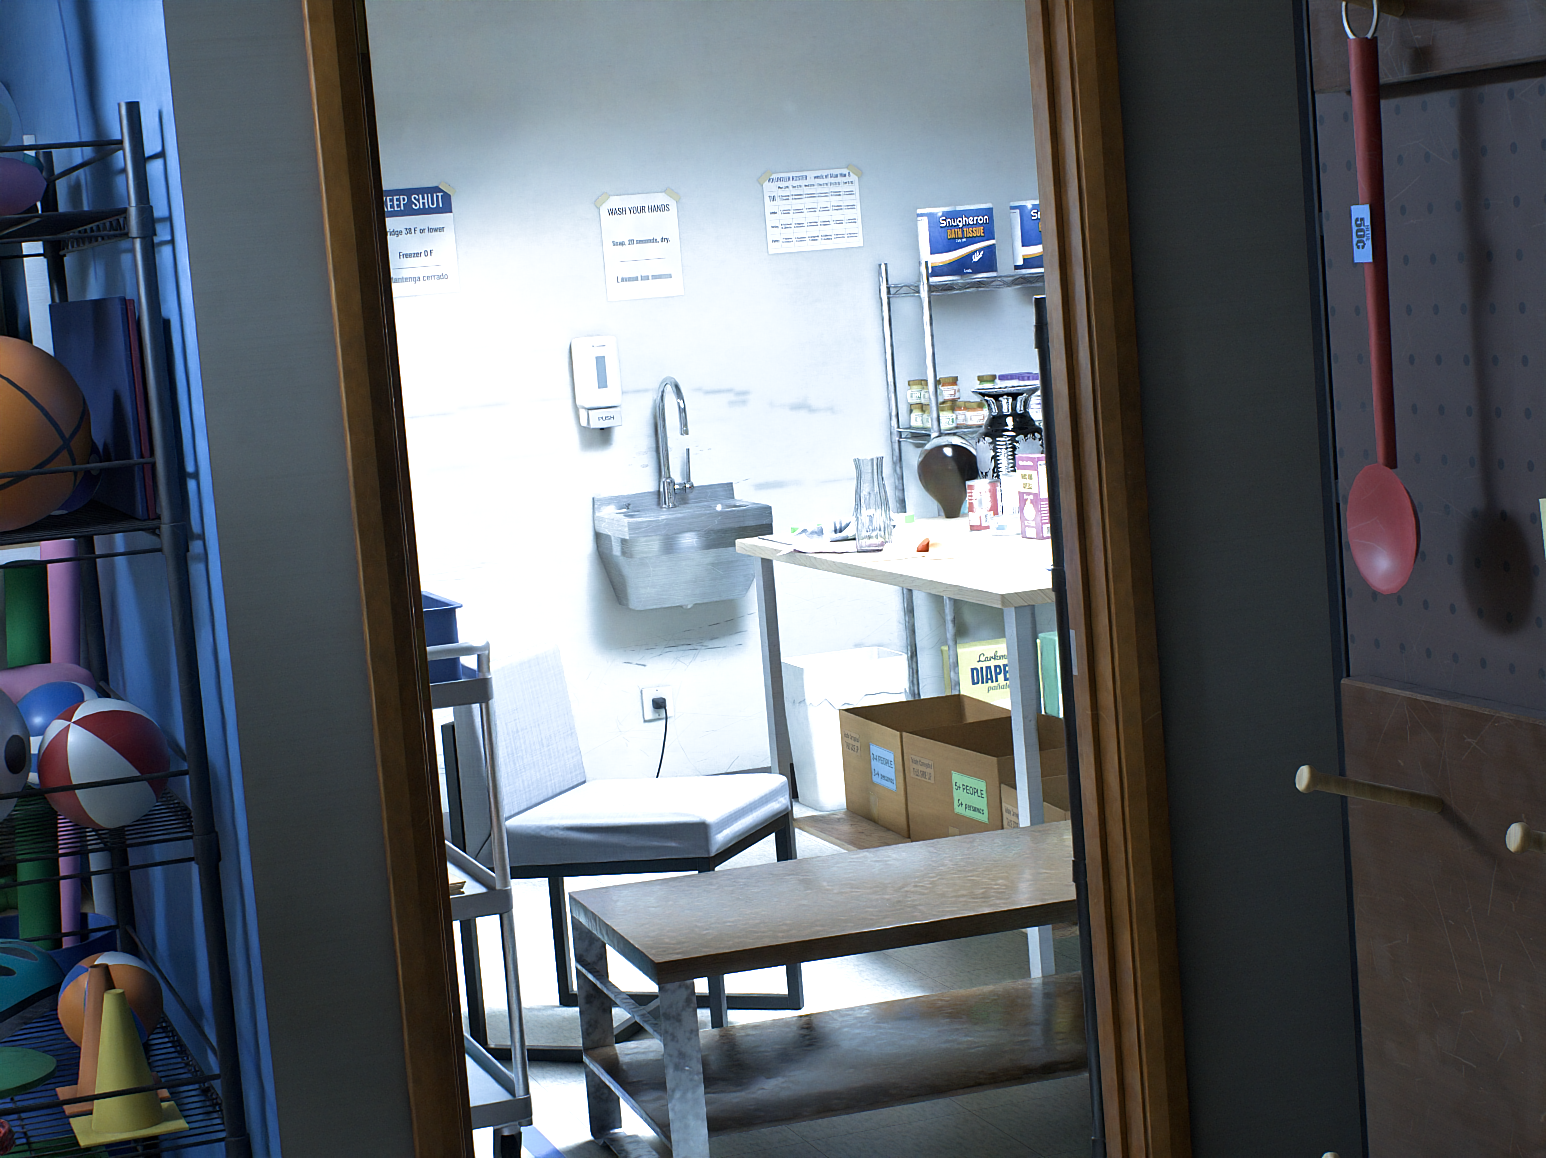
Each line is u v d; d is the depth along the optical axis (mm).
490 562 7935
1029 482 6343
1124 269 3759
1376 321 1465
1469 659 1501
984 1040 5027
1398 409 1537
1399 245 1518
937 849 5255
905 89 8222
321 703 3477
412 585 3629
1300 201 3853
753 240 8110
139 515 3578
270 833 3469
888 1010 5275
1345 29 1466
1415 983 1552
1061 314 3808
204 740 3524
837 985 6140
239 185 3398
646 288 8016
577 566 8017
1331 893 3949
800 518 8219
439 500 7876
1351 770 1590
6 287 5545
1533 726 1421
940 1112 5189
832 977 6211
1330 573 3816
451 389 7863
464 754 5695
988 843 5271
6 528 3553
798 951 4649
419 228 7797
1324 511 3813
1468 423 1477
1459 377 1480
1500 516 1460
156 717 4147
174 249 3480
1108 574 3802
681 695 8144
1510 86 1410
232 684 3445
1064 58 3740
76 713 3573
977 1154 4935
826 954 4663
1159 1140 3878
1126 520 3788
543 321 7932
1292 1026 3945
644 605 7890
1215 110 3802
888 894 4925
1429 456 1514
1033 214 8137
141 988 3970
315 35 3397
